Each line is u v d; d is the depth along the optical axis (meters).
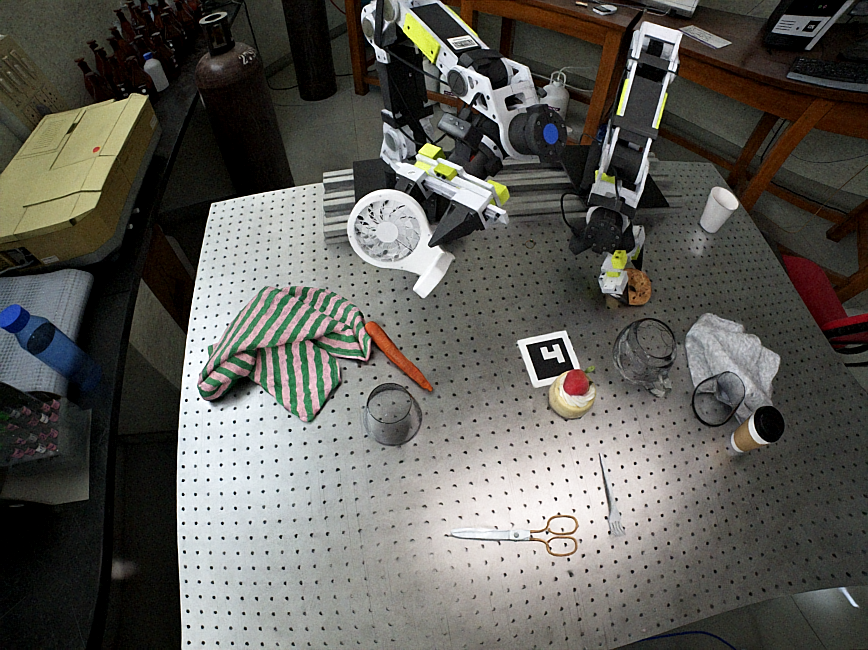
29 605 0.605
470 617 0.570
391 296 0.859
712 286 0.864
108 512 0.705
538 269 0.887
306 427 0.729
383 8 0.564
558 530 0.634
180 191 2.002
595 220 0.675
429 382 0.768
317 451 0.708
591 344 0.798
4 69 1.037
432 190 0.600
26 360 0.765
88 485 0.716
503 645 0.544
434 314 0.837
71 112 1.075
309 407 0.737
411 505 0.662
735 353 0.729
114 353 0.876
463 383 0.765
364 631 0.560
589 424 0.721
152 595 1.248
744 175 2.024
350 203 0.939
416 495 0.670
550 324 0.821
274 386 0.748
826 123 1.357
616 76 2.214
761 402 0.666
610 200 0.663
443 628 0.562
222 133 1.518
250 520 0.647
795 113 1.386
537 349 0.795
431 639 0.553
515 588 0.590
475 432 0.721
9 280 0.868
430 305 0.847
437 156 0.595
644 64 0.624
